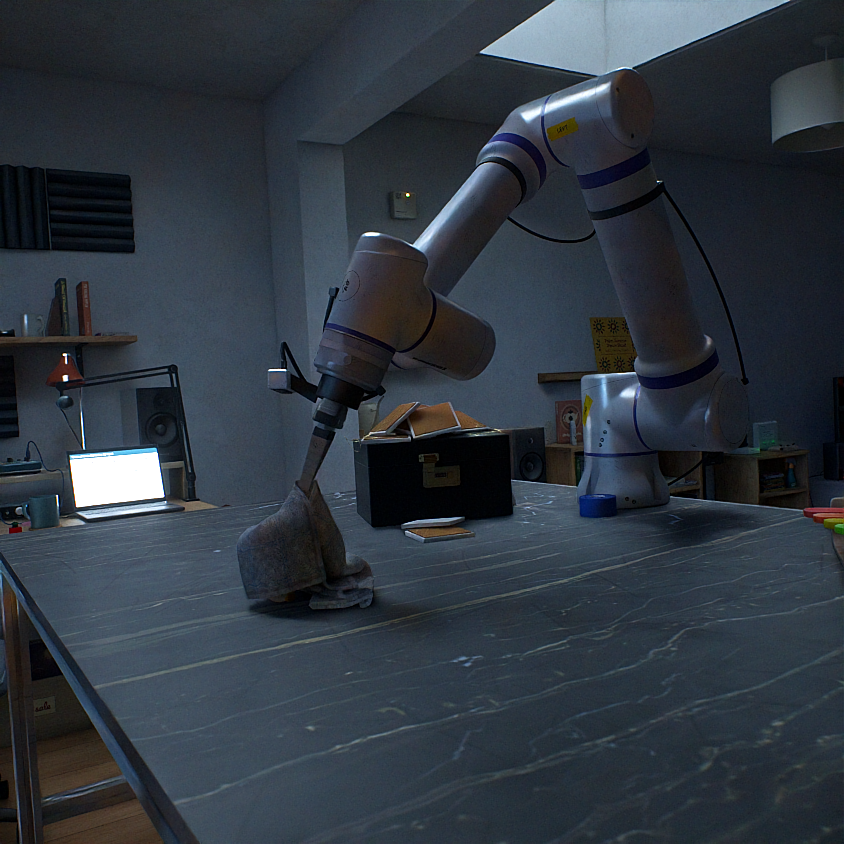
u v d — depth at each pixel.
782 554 1.205
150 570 1.338
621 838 0.484
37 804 1.809
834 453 5.033
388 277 1.050
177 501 2.995
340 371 1.048
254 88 3.315
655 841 0.479
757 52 3.109
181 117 3.300
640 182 1.433
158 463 2.927
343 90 2.801
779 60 3.204
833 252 5.487
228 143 3.398
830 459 5.067
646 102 1.411
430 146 3.891
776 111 2.973
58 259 3.074
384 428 1.684
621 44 3.268
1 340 2.802
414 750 0.617
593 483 1.763
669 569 1.150
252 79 3.221
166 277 3.276
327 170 3.249
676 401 1.581
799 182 5.298
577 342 4.363
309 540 1.047
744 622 0.888
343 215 3.286
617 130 1.367
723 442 1.575
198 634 0.956
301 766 0.601
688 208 4.781
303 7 2.646
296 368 1.123
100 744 2.668
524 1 2.132
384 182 3.768
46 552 1.560
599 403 1.736
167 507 2.721
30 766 1.801
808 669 0.740
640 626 0.894
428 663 0.811
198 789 0.574
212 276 3.369
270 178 3.449
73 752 2.617
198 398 3.345
